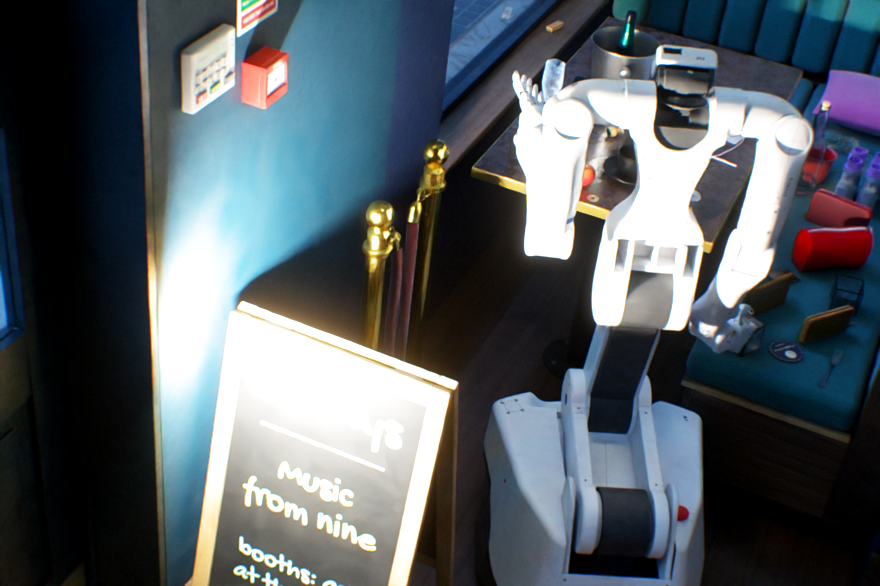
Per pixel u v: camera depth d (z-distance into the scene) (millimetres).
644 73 3740
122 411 2615
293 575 2823
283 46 2579
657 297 2835
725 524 3537
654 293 2834
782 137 2664
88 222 2370
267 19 2479
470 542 3389
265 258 2829
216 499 2830
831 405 3288
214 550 2889
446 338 4080
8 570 2652
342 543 2743
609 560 2976
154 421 2589
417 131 3473
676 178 2717
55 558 2806
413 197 3619
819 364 3402
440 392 2524
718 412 3435
